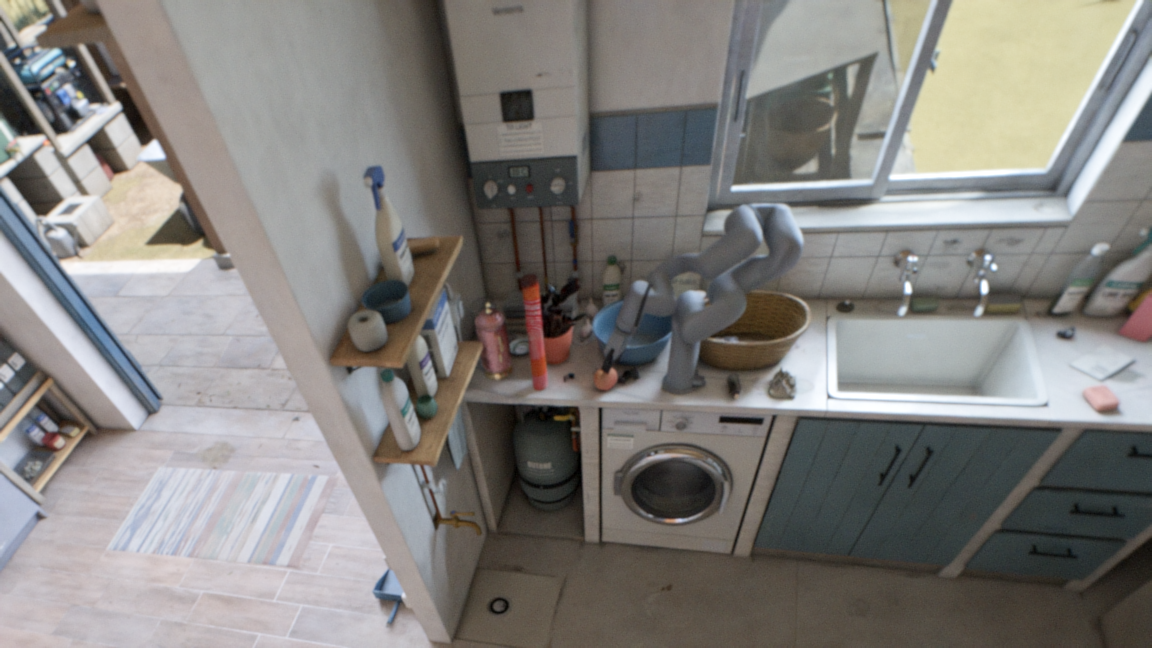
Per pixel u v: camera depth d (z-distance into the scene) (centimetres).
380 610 292.1
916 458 204.5
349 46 140.0
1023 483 205.0
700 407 205.2
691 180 199.3
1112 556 222.4
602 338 224.9
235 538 331.6
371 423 175.5
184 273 493.3
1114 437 181.2
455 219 211.1
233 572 319.6
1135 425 174.2
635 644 261.5
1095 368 185.0
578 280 237.8
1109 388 178.0
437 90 184.5
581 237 223.4
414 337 150.2
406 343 148.2
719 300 175.4
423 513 222.0
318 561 314.0
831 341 208.8
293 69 123.5
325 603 299.5
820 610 255.8
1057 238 188.6
